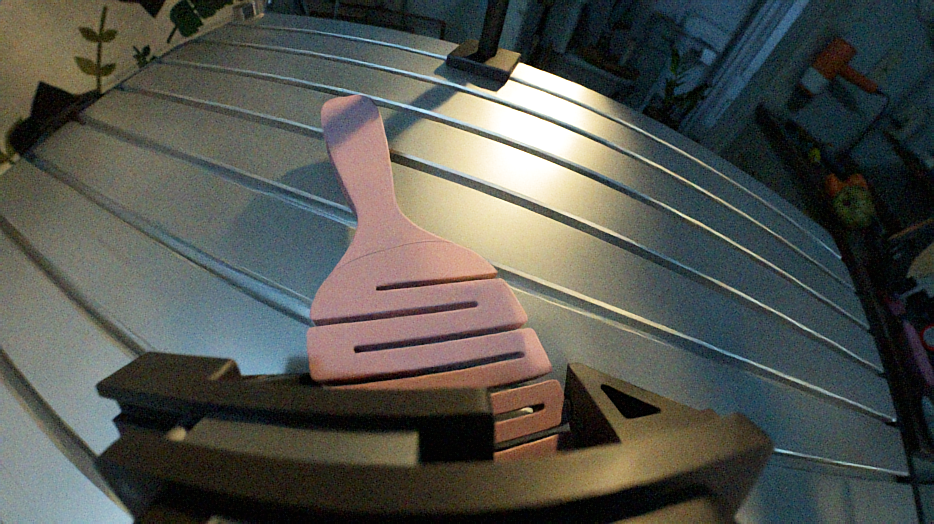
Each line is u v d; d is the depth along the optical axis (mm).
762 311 185
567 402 103
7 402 63
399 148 185
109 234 116
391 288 111
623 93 2072
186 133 163
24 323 80
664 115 1738
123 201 128
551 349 136
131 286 108
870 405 153
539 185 190
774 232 237
